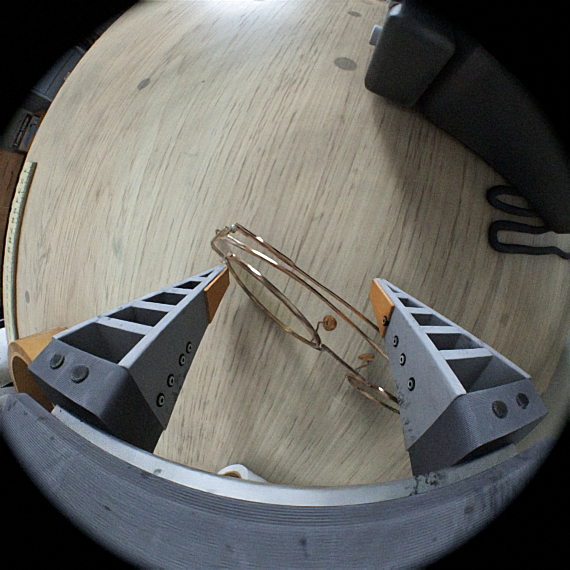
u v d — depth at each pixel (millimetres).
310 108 97
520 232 95
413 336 56
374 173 99
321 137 99
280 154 101
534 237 94
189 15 86
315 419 115
